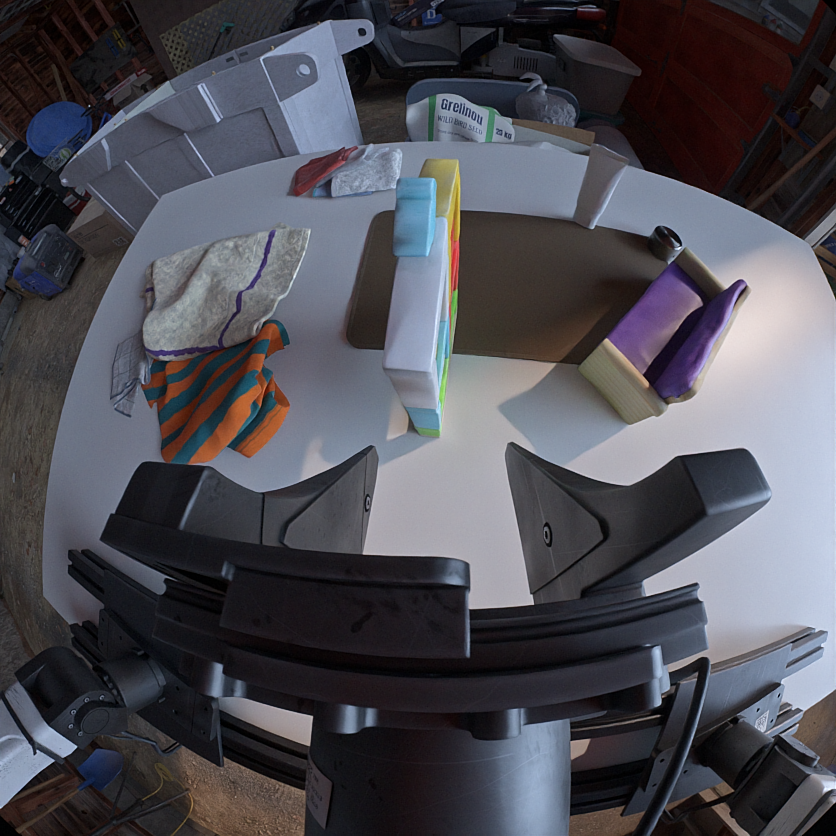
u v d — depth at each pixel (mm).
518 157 407
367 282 357
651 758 135
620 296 318
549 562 91
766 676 133
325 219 402
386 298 347
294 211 418
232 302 351
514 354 312
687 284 261
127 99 1888
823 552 184
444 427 303
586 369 286
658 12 703
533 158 404
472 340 321
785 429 245
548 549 92
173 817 494
